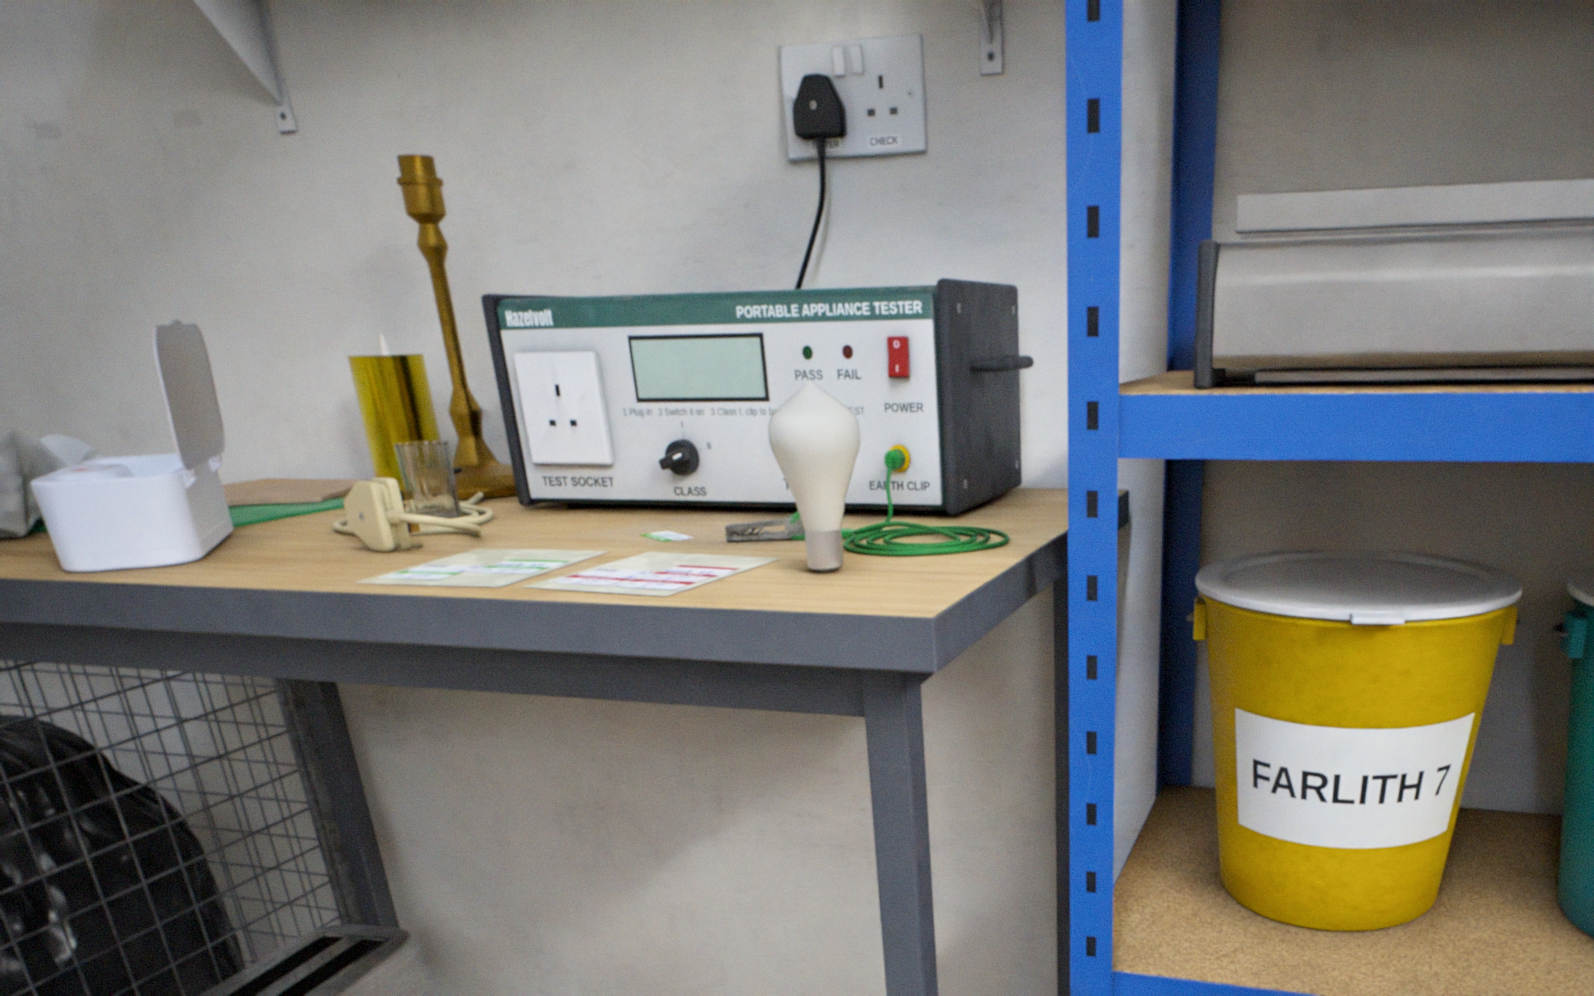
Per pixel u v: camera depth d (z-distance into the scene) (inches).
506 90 46.87
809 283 46.63
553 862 61.89
